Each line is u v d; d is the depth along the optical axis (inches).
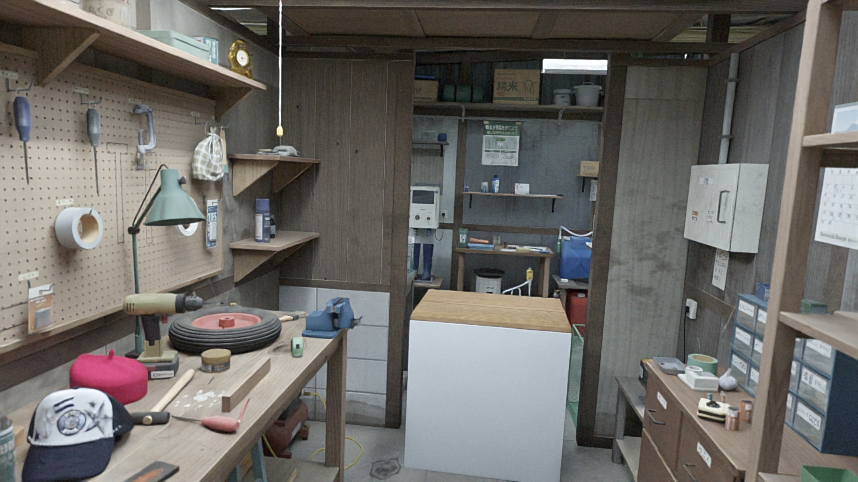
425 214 209.65
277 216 116.68
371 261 116.98
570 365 136.97
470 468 103.63
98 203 60.71
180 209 55.92
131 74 66.93
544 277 196.13
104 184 61.36
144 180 68.48
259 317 78.80
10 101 48.80
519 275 216.91
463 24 95.53
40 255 53.07
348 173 115.06
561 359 98.18
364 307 118.47
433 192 208.15
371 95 112.31
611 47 100.65
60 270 55.69
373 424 121.85
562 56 204.18
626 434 115.70
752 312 69.42
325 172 115.58
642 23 90.32
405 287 118.37
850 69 63.12
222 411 54.10
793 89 74.70
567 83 209.53
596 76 207.56
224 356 64.49
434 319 101.64
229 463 47.56
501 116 209.51
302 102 114.13
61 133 54.80
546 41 101.78
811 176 43.73
